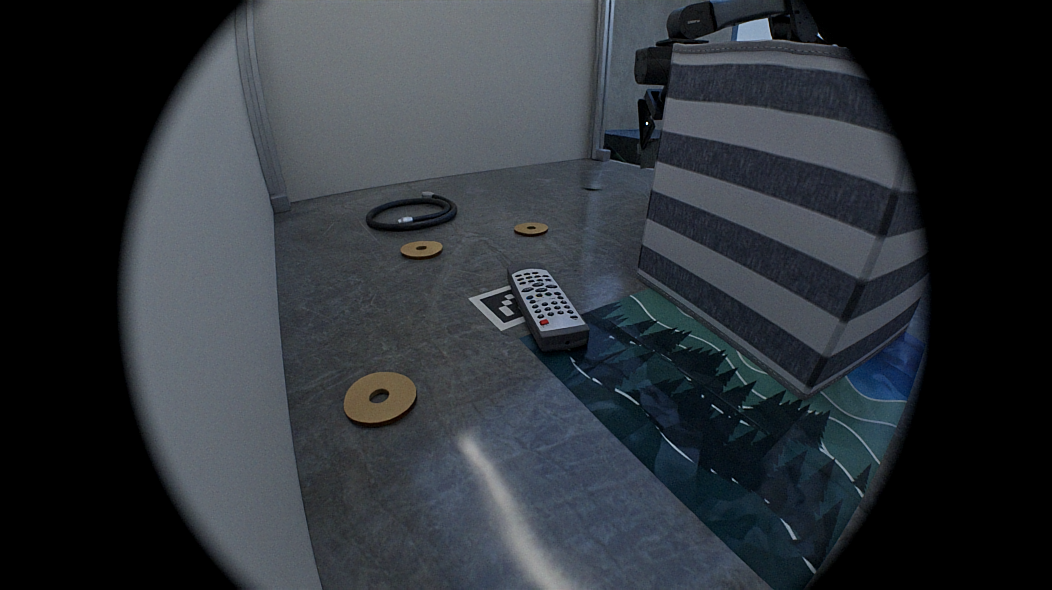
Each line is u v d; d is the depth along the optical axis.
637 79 0.641
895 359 0.328
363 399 0.290
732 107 0.300
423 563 0.189
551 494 0.227
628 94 3.744
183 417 0.102
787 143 0.262
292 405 0.287
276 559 0.130
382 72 0.818
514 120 1.073
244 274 0.278
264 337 0.284
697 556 0.189
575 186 0.927
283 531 0.156
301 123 0.769
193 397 0.116
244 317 0.236
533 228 0.650
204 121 0.243
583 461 0.248
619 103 3.731
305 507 0.213
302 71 0.722
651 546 0.197
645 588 0.177
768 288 0.305
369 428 0.271
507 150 1.105
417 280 0.480
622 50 3.448
